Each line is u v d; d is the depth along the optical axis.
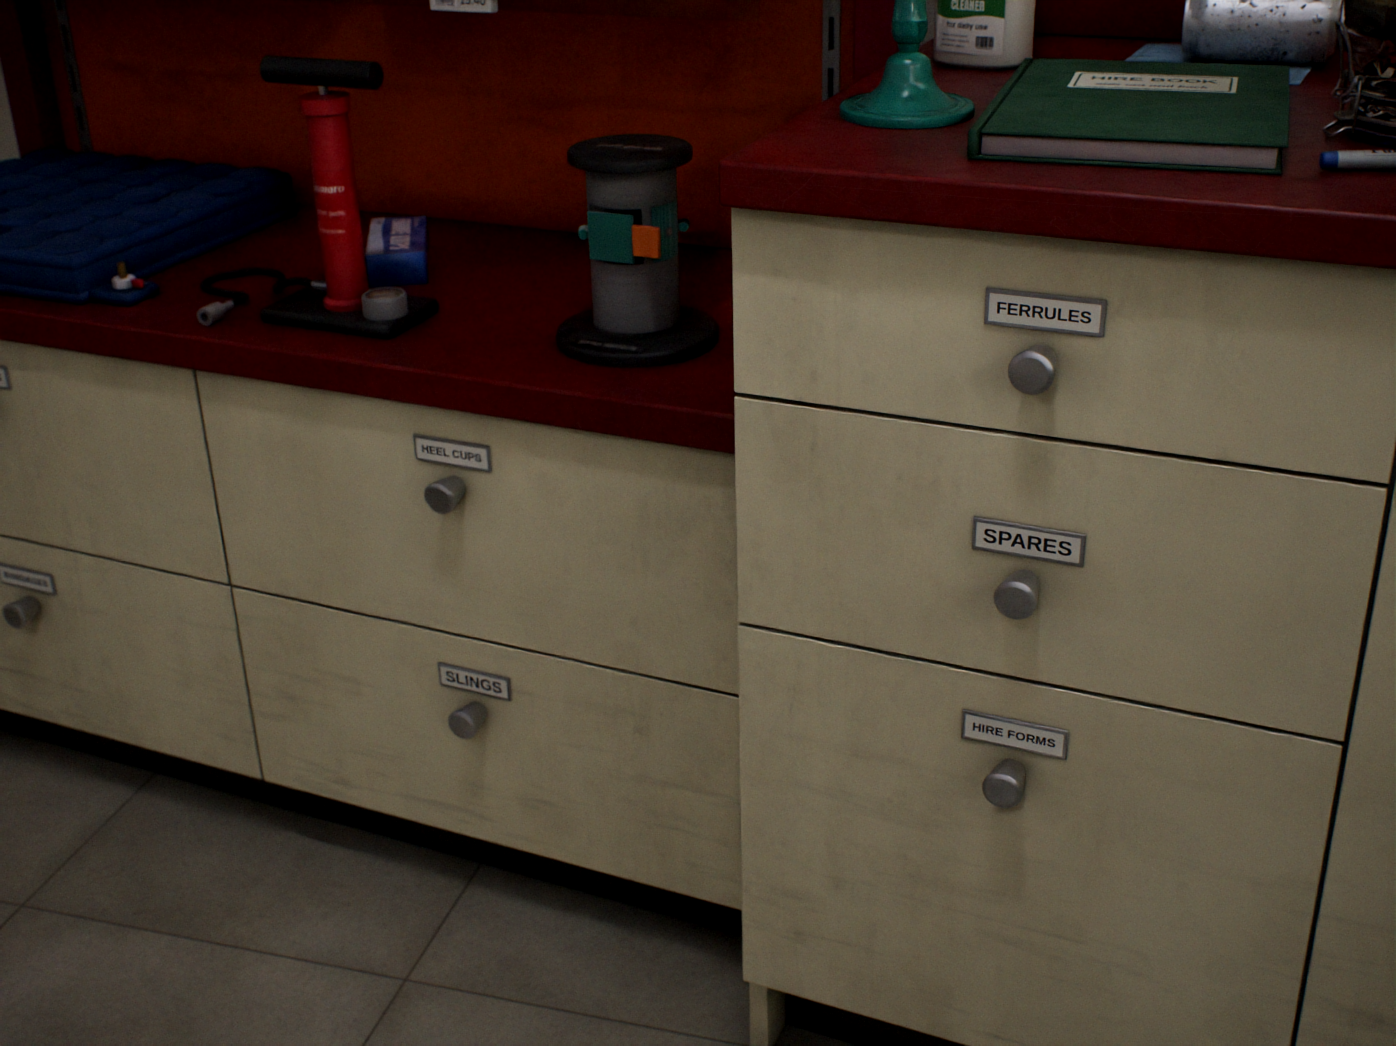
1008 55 1.387
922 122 1.205
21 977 1.657
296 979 1.644
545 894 1.753
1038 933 1.318
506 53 1.782
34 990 1.639
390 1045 1.557
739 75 1.680
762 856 1.408
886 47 1.565
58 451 1.722
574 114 1.777
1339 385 1.042
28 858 1.834
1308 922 1.210
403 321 1.544
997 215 1.069
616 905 1.733
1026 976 1.341
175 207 1.784
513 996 1.613
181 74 1.978
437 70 1.827
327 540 1.611
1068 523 1.160
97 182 1.904
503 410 1.436
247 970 1.658
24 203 1.813
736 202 1.144
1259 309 1.043
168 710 1.820
